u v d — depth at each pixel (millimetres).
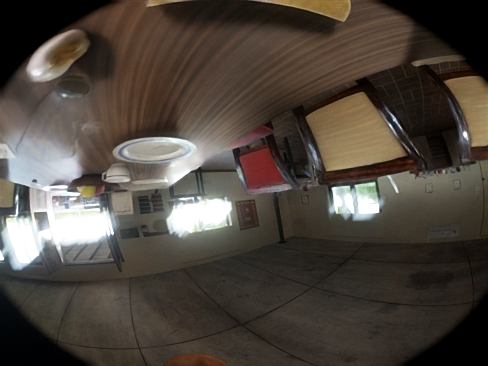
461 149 218
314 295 1694
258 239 4478
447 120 1017
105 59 64
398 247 2375
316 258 3051
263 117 286
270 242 4691
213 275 2810
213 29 66
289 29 68
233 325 1221
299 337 865
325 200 4218
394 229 2698
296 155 3430
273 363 483
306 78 160
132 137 276
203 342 860
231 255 3945
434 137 1659
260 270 2893
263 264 3191
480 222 853
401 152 368
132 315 1188
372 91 332
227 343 862
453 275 652
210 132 332
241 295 1983
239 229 4209
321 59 115
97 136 224
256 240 4436
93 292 1516
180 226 6830
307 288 1933
